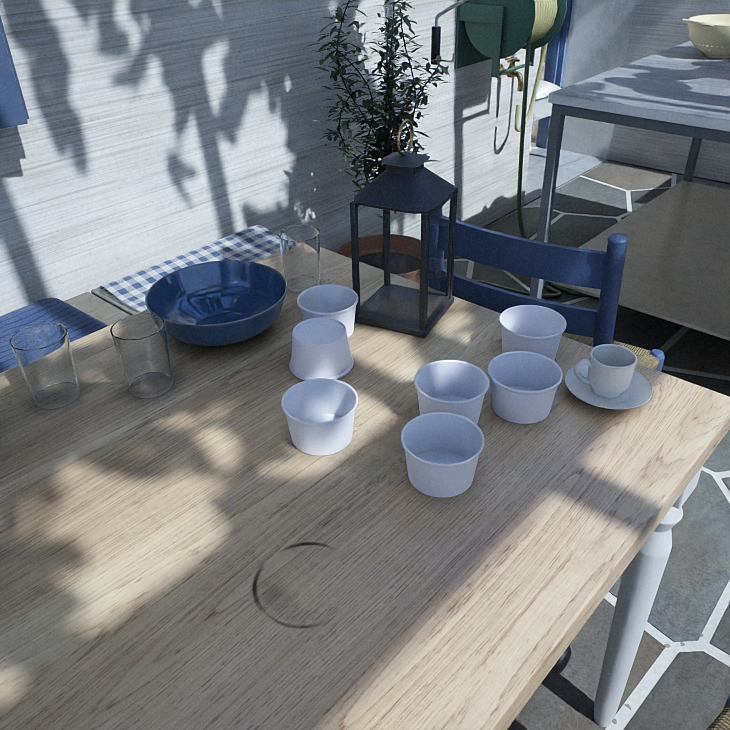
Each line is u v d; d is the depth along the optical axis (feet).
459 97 9.469
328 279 4.264
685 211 9.484
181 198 6.766
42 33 5.349
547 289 9.307
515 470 2.825
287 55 7.107
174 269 6.565
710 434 2.984
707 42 7.839
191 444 3.006
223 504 2.705
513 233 10.890
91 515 2.674
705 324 7.054
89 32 5.599
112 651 2.191
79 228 6.106
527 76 8.678
